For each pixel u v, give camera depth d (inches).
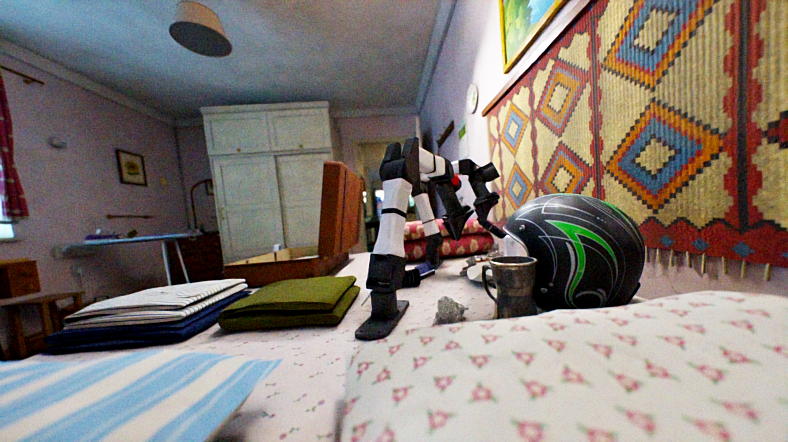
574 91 32.51
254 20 79.48
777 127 16.23
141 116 124.44
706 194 20.11
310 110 121.79
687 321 10.28
